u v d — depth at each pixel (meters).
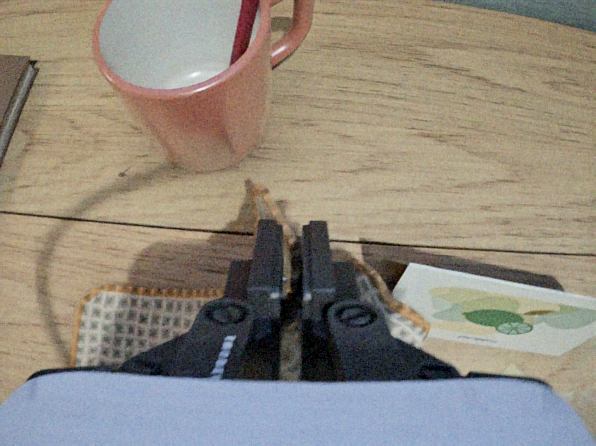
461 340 0.233
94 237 0.255
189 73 0.276
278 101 0.277
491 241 0.251
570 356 0.231
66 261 0.251
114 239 0.254
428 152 0.267
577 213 0.255
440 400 0.072
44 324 0.241
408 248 0.251
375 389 0.075
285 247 0.159
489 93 0.278
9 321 0.241
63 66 0.288
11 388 0.230
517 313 0.192
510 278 0.245
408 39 0.289
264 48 0.191
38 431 0.062
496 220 0.255
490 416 0.067
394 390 0.075
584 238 0.251
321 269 0.119
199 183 0.263
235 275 0.132
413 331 0.207
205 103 0.189
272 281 0.117
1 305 0.243
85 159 0.268
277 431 0.065
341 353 0.094
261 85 0.212
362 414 0.069
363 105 0.276
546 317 0.190
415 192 0.260
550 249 0.249
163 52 0.250
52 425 0.063
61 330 0.240
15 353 0.236
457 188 0.260
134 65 0.233
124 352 0.234
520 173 0.263
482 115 0.273
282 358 0.153
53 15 0.302
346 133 0.270
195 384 0.076
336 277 0.132
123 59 0.219
